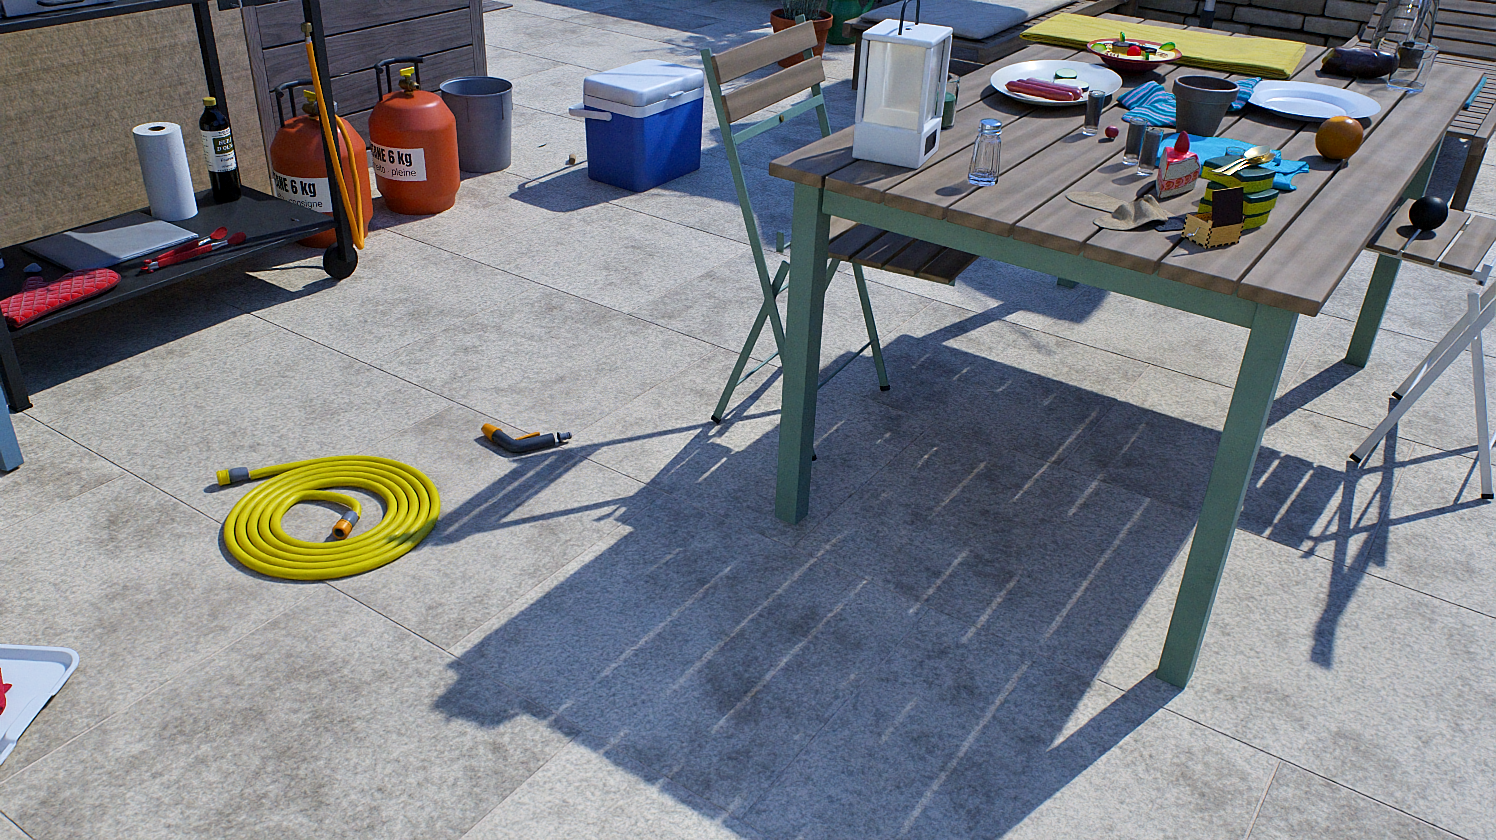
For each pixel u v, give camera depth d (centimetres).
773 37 249.9
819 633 215.2
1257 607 226.5
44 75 314.0
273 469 250.4
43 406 271.8
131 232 310.8
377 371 291.7
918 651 212.1
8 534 231.2
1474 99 429.4
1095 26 300.1
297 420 270.8
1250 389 178.7
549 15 623.4
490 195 397.0
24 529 232.7
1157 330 328.0
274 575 222.2
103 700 194.8
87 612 212.9
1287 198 200.5
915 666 208.7
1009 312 334.4
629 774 185.3
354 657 205.4
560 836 174.8
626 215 386.4
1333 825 182.4
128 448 258.4
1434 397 300.8
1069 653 213.2
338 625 212.2
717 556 233.5
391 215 378.5
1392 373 311.2
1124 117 236.1
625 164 401.8
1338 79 269.4
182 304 318.8
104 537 231.5
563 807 179.3
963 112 237.0
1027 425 281.3
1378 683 209.8
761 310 256.6
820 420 279.7
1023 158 213.9
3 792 178.3
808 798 182.6
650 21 621.0
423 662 204.9
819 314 222.7
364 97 404.1
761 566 231.3
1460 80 272.0
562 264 351.0
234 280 332.8
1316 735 198.4
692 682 203.2
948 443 273.0
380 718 193.5
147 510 239.5
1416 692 208.3
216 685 198.5
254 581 221.8
